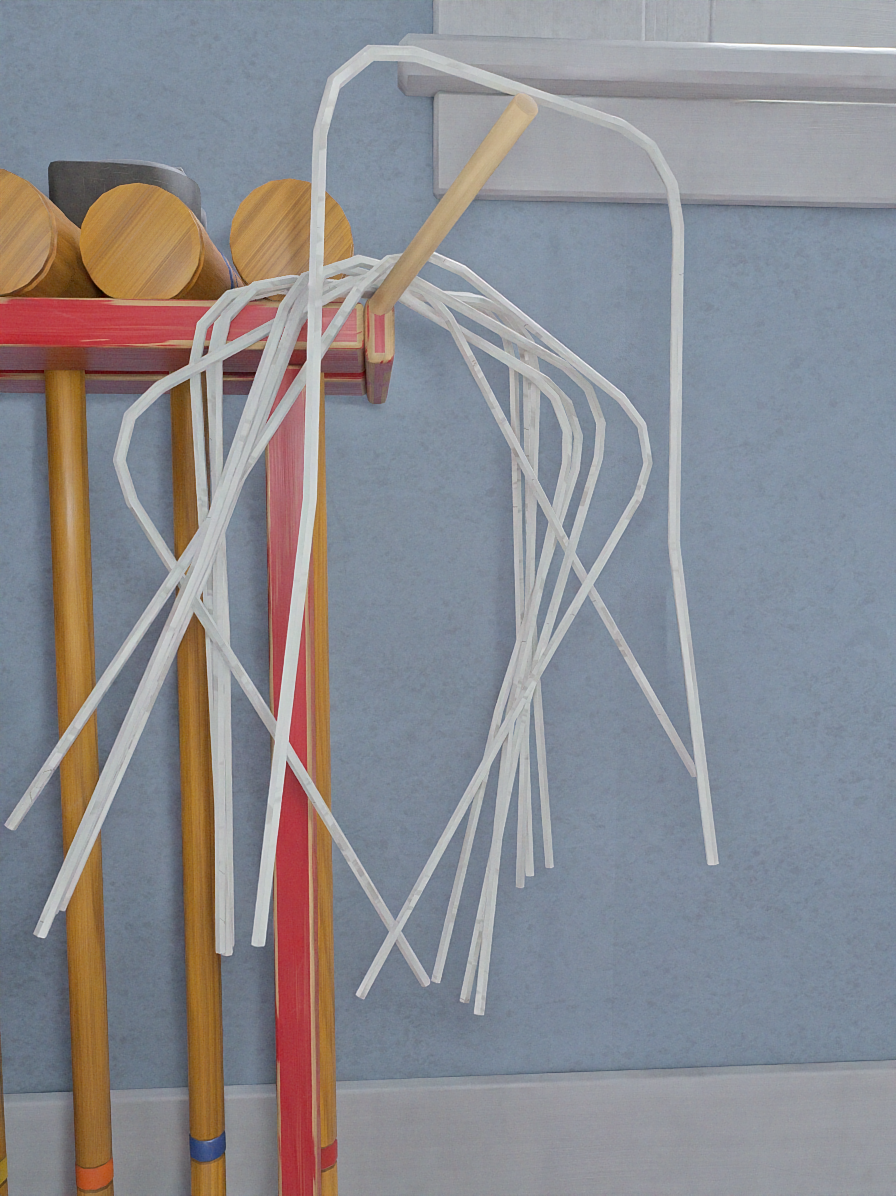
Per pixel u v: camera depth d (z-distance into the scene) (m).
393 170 0.772
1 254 0.421
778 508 0.820
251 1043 0.837
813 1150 0.864
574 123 0.759
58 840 0.808
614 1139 0.851
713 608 0.825
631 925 0.849
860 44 0.823
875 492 0.824
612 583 0.817
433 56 0.325
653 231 0.791
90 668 0.539
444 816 0.828
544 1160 0.848
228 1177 0.831
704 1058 0.866
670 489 0.398
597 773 0.833
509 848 0.835
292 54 0.759
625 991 0.855
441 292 0.431
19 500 0.779
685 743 0.836
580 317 0.794
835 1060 0.874
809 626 0.832
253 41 0.756
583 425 0.803
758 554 0.823
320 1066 0.575
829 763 0.846
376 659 0.811
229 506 0.397
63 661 0.533
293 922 0.513
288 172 0.767
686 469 0.812
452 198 0.375
